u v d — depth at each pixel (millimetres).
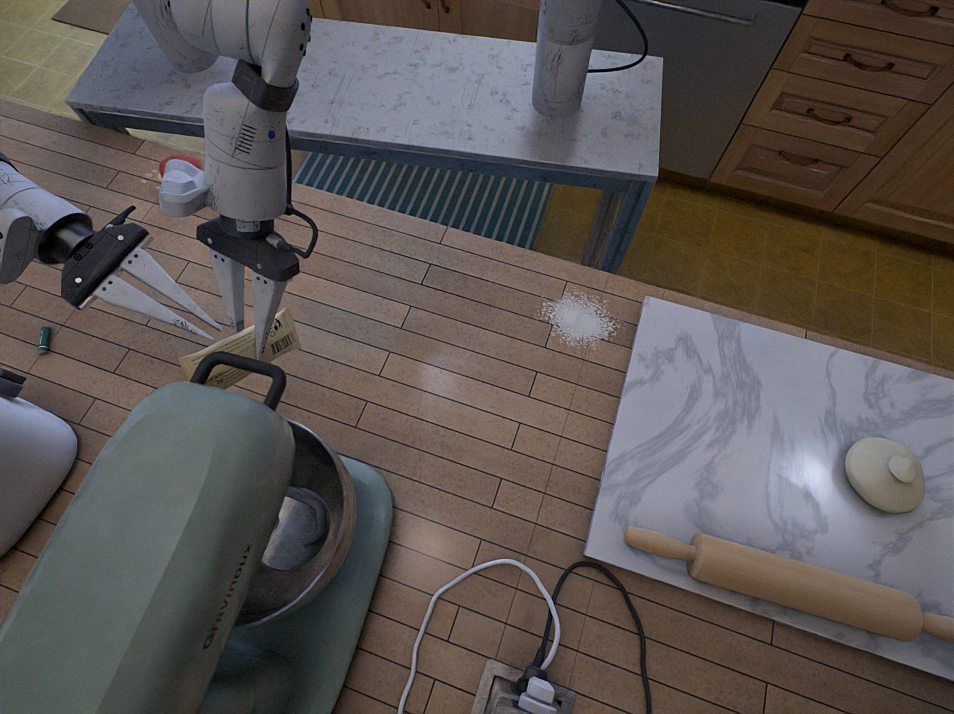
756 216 2012
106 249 610
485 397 767
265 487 416
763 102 1620
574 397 767
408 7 1740
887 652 620
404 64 1001
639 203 961
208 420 394
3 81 2289
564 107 925
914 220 1811
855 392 751
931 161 1610
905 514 683
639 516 681
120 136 968
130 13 1057
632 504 687
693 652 637
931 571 656
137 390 769
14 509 652
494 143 922
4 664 328
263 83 440
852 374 762
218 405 405
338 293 836
